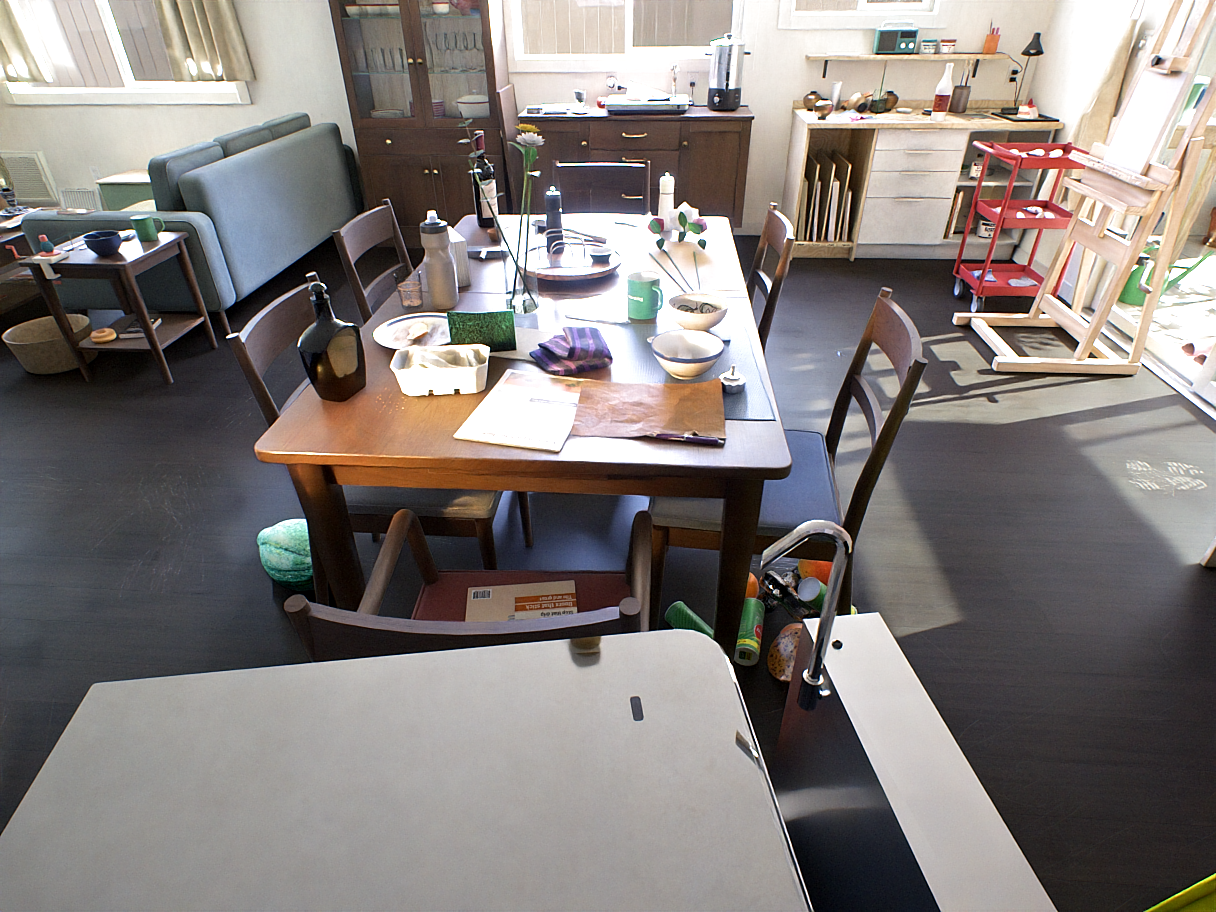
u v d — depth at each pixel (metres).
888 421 1.336
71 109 4.770
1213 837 1.392
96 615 1.925
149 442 2.677
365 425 1.296
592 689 0.603
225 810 0.516
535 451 1.217
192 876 0.478
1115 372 3.054
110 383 3.093
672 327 1.661
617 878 0.474
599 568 2.063
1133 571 2.031
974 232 4.431
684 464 1.179
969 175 4.167
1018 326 3.521
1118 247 2.886
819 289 3.989
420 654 0.637
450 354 1.440
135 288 2.842
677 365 1.383
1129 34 3.276
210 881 0.475
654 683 0.608
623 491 1.289
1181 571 2.029
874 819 0.549
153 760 0.551
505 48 4.325
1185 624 1.860
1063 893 1.309
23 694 1.708
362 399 1.380
